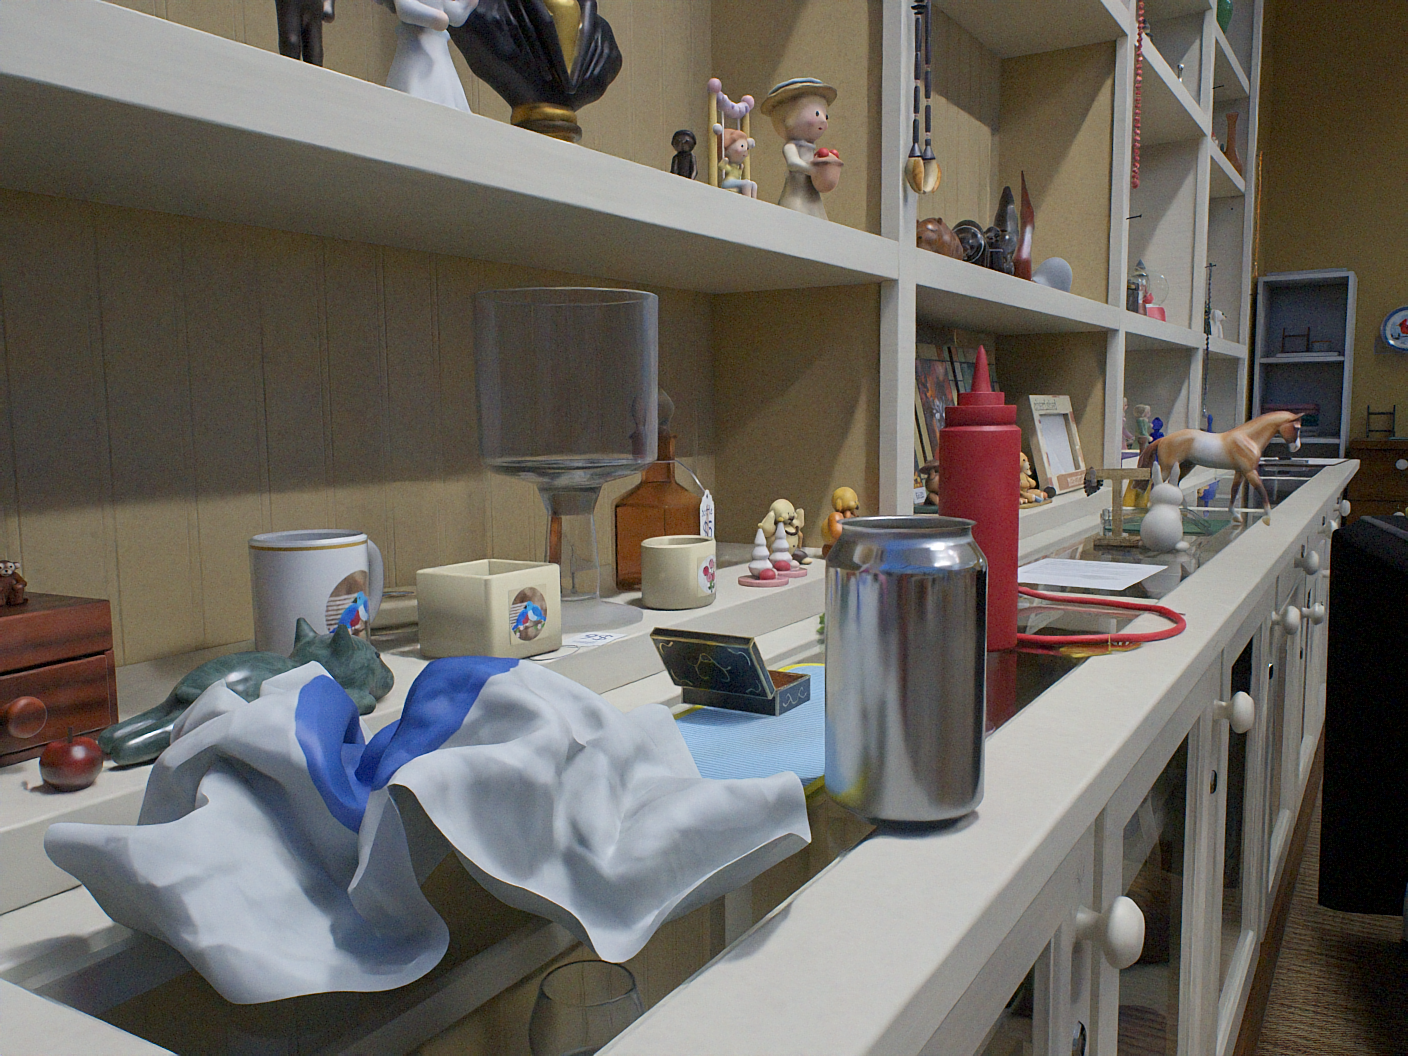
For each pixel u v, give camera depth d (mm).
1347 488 5286
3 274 581
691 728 606
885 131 1045
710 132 894
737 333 1157
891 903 399
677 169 823
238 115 460
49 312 602
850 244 959
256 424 713
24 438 594
